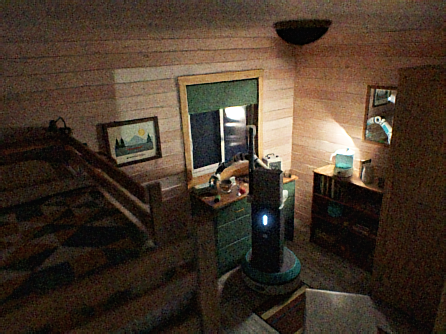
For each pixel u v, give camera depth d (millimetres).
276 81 3955
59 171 2486
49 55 2477
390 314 2975
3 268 1299
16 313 812
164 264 1051
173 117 3245
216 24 1540
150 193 1526
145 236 1490
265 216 3084
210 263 1146
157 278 1202
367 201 3524
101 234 1522
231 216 3406
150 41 2916
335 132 3827
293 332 2834
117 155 2991
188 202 3631
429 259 2667
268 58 3791
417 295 2823
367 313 1852
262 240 3191
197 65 3258
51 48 2473
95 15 968
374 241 3391
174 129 3286
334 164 3943
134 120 2990
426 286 2739
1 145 2384
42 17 946
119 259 1327
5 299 1130
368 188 3287
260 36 3404
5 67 2332
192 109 3347
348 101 3602
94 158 2074
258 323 2948
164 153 3285
